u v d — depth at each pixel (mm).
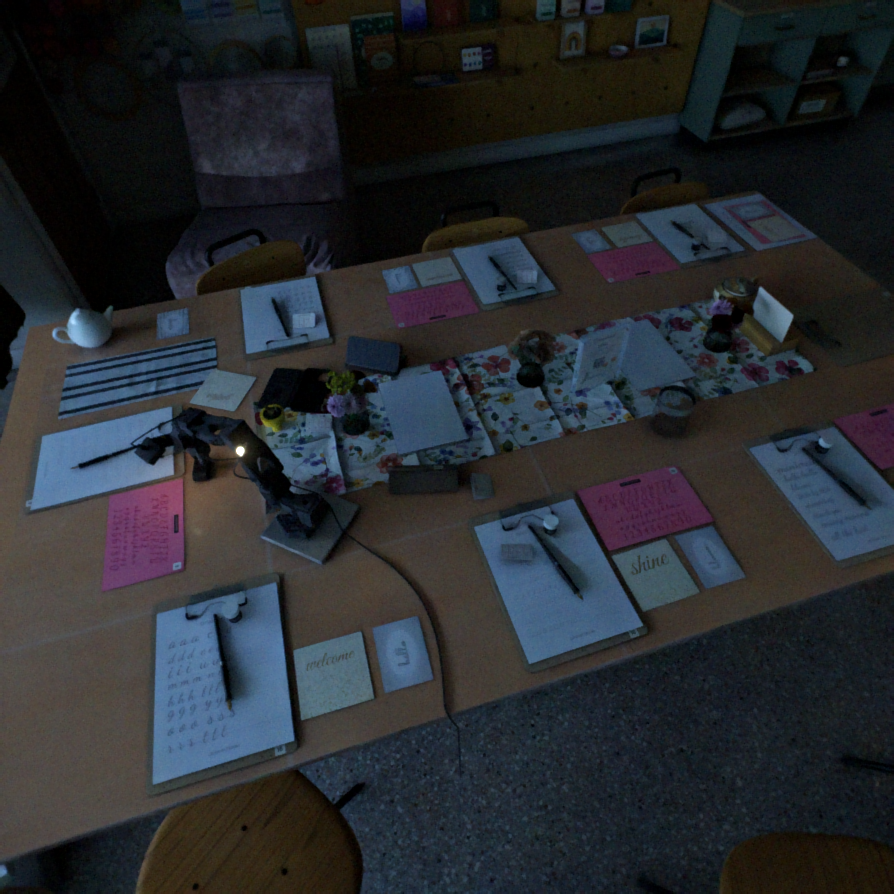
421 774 1652
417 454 1402
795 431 1416
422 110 3549
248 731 1015
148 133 3276
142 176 3424
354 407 1359
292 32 3117
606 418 1460
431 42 3301
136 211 3549
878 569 1186
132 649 1118
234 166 2754
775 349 1573
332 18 3089
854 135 4112
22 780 981
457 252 1934
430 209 3610
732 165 3876
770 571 1189
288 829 1211
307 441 1437
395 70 3296
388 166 3788
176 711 1039
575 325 1693
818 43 4012
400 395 1520
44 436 1461
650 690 1781
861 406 1468
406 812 1594
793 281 1801
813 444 1387
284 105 2662
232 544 1259
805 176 3760
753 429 1429
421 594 1175
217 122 2677
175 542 1264
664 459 1377
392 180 3857
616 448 1401
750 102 3983
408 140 3654
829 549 1211
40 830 935
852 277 1807
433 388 1534
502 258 1906
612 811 1585
